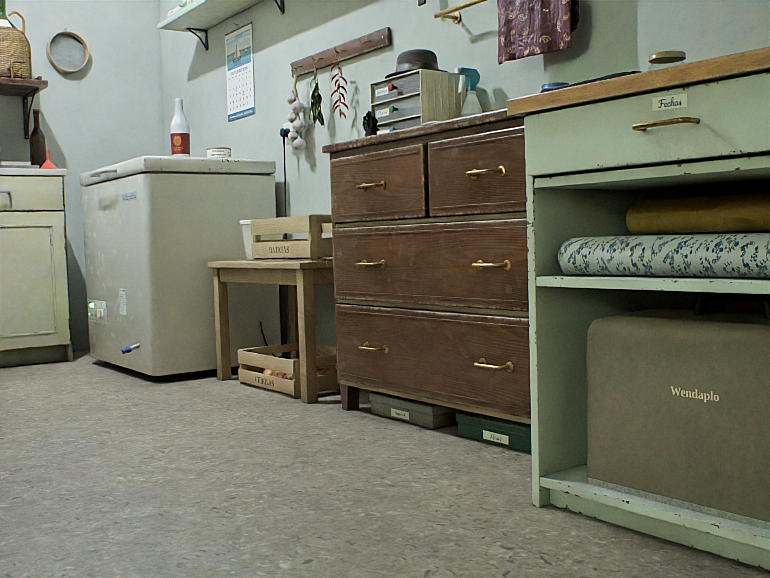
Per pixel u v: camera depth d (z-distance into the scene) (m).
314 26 3.218
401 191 2.225
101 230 3.508
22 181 3.662
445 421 2.275
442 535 1.441
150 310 3.117
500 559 1.323
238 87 3.742
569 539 1.399
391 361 2.306
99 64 4.265
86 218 3.665
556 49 2.158
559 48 2.152
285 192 3.349
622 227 1.692
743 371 1.256
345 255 2.457
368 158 2.337
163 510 1.622
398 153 2.226
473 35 2.512
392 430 2.254
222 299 3.155
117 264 3.369
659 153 1.292
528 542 1.393
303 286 2.644
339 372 2.521
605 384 1.465
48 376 3.398
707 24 1.889
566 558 1.316
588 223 1.630
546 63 2.287
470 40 2.524
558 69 2.254
